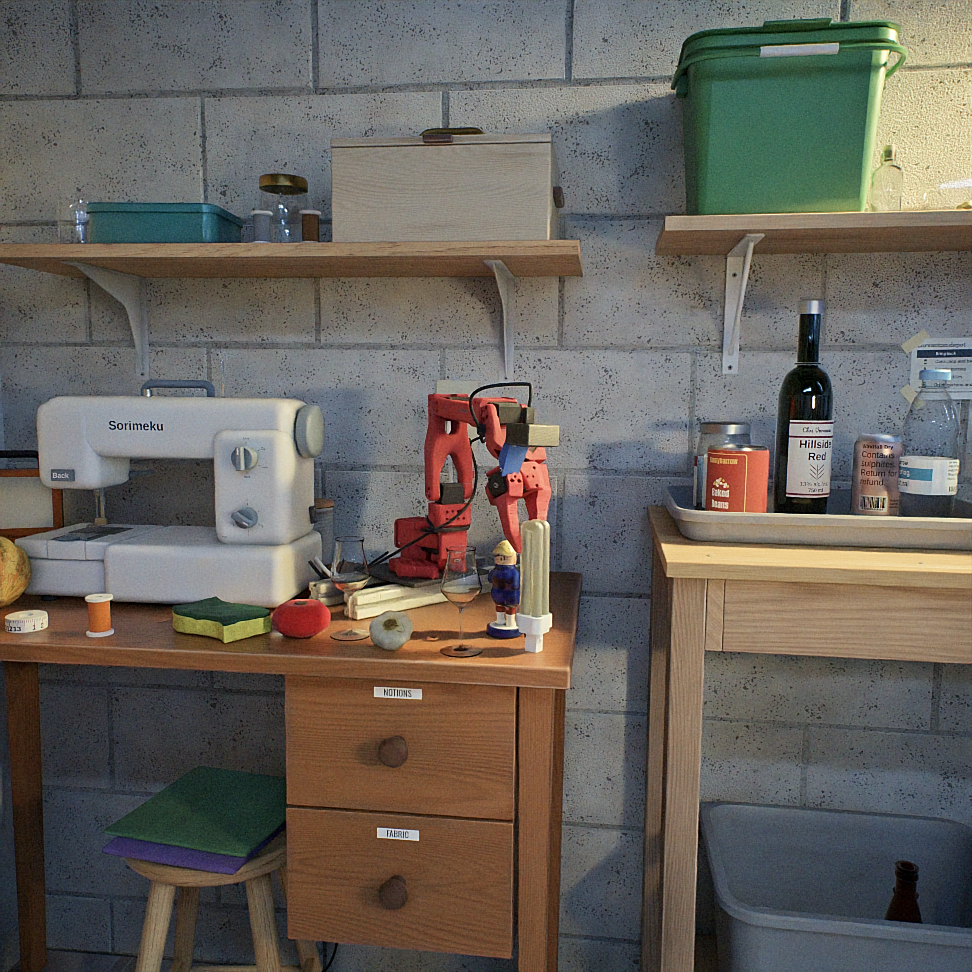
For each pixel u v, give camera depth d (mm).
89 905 1625
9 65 1462
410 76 1381
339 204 1199
